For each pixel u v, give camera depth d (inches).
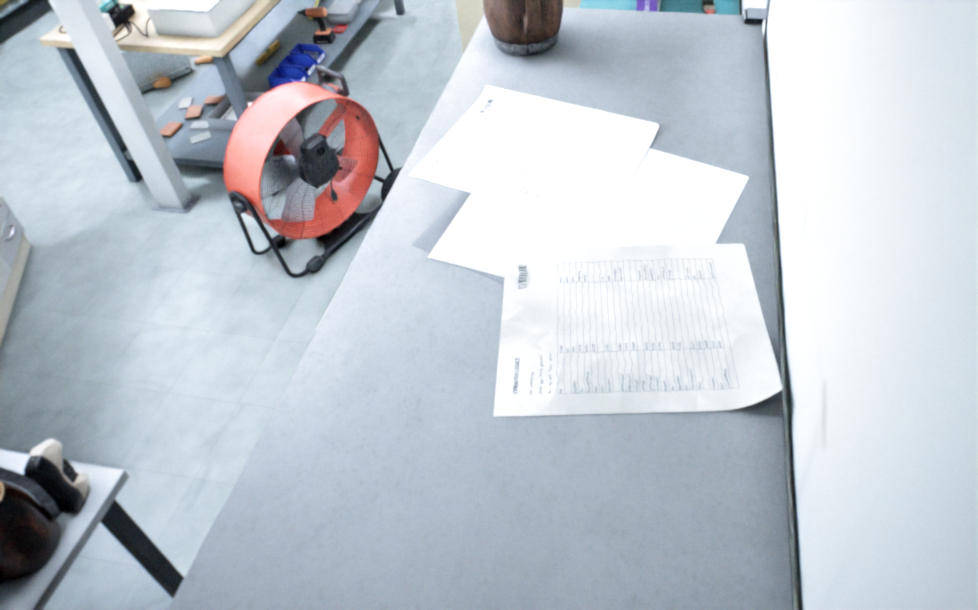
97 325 123.66
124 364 117.29
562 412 27.63
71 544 64.16
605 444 26.59
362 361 29.83
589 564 23.46
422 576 23.41
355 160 136.88
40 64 191.33
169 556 94.02
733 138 39.93
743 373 28.53
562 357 29.52
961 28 12.87
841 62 23.19
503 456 26.41
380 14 204.34
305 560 23.95
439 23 198.90
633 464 25.96
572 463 26.09
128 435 107.55
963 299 11.82
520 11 45.02
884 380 15.83
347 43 177.25
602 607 22.49
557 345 29.98
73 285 130.92
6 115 173.69
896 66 16.83
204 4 126.79
